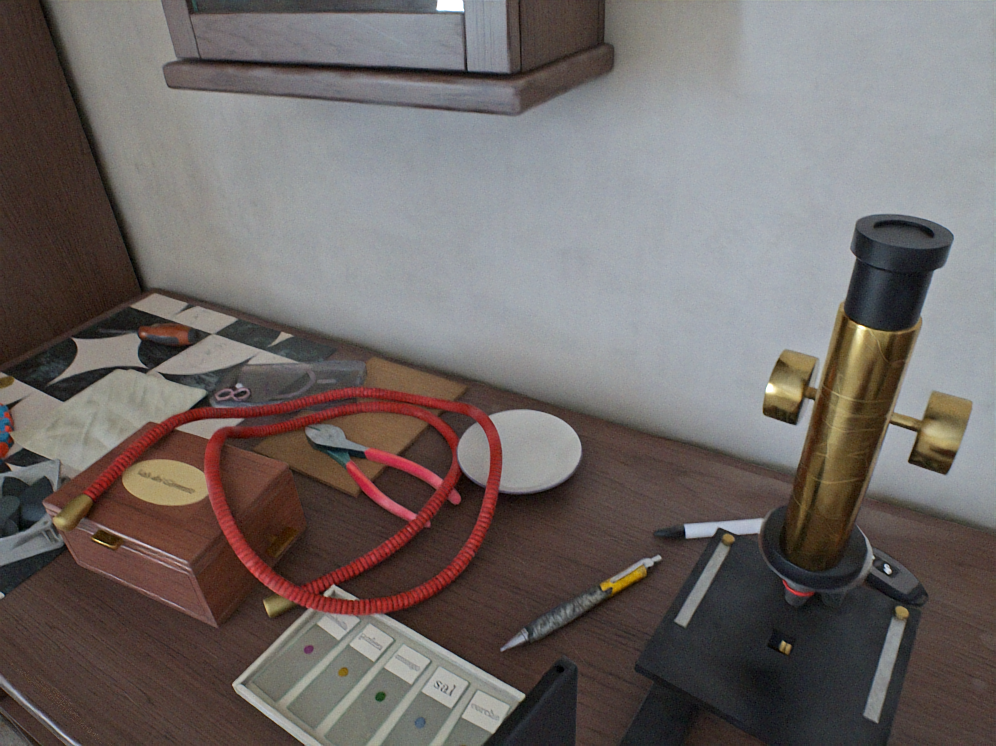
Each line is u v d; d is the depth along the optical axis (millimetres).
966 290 452
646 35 475
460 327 712
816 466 261
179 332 792
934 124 415
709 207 515
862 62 418
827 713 303
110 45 768
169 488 498
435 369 764
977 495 519
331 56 448
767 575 368
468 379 745
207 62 511
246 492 492
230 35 483
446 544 534
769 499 556
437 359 754
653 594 485
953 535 513
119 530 465
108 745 409
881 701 304
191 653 461
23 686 444
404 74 421
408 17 405
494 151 585
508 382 717
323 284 789
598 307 612
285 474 517
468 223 638
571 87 442
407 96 422
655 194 531
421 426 653
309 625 473
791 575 292
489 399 691
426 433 650
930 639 441
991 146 405
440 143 609
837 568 286
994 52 381
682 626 345
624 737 383
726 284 539
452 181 623
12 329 837
